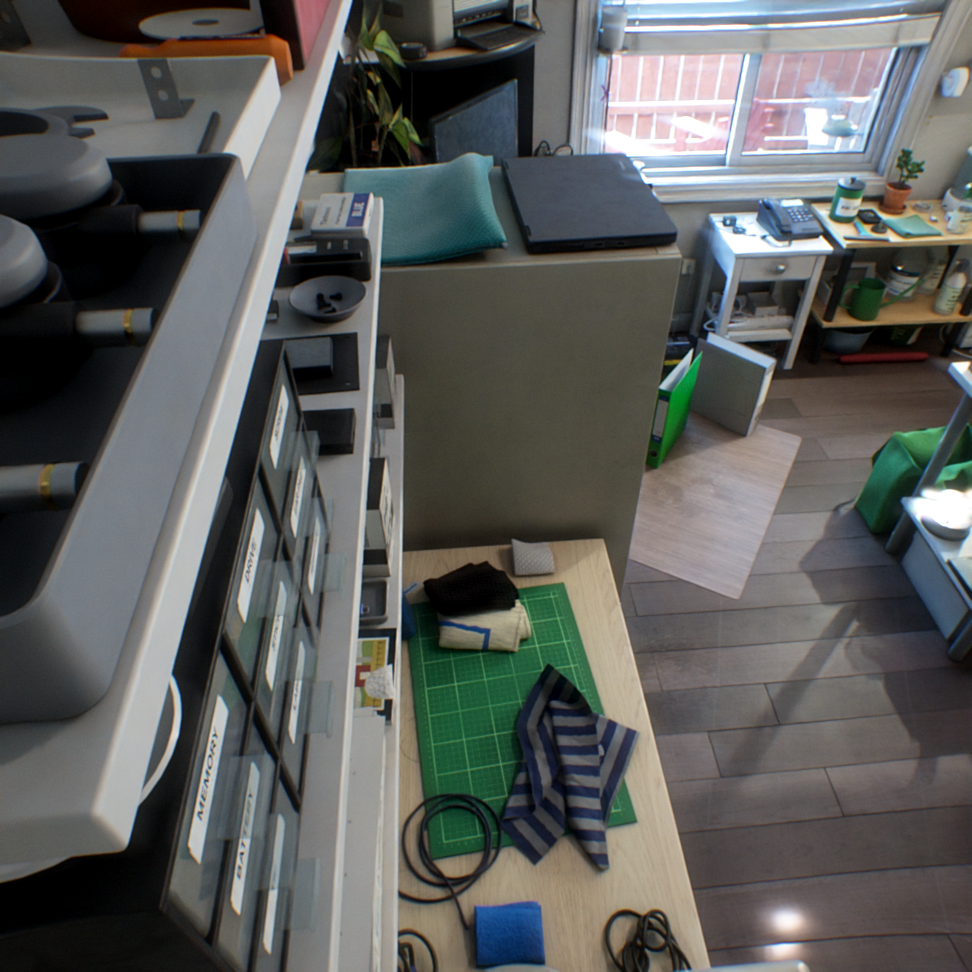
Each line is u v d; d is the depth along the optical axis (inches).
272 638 14.46
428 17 77.26
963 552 84.18
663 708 80.07
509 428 51.56
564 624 52.48
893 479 92.12
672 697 81.02
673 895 39.89
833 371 124.55
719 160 117.19
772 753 76.33
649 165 116.89
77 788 5.72
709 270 123.48
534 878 40.61
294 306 29.31
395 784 27.53
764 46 102.43
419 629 52.27
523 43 83.25
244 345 10.54
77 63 16.98
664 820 42.80
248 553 13.18
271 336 29.13
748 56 105.85
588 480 55.69
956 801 72.47
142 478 7.15
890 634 86.64
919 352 125.98
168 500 7.76
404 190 50.08
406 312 44.69
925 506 89.50
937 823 70.96
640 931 37.93
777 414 116.34
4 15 23.04
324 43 21.69
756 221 116.05
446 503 56.13
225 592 11.78
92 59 16.96
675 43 101.34
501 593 52.14
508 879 40.58
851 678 82.51
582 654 50.70
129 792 6.13
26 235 8.58
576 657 50.53
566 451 53.49
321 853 15.19
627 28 100.92
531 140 106.12
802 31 101.57
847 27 101.77
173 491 8.09
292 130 16.28
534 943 37.72
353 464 23.72
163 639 7.06
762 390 106.67
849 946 63.64
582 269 43.70
